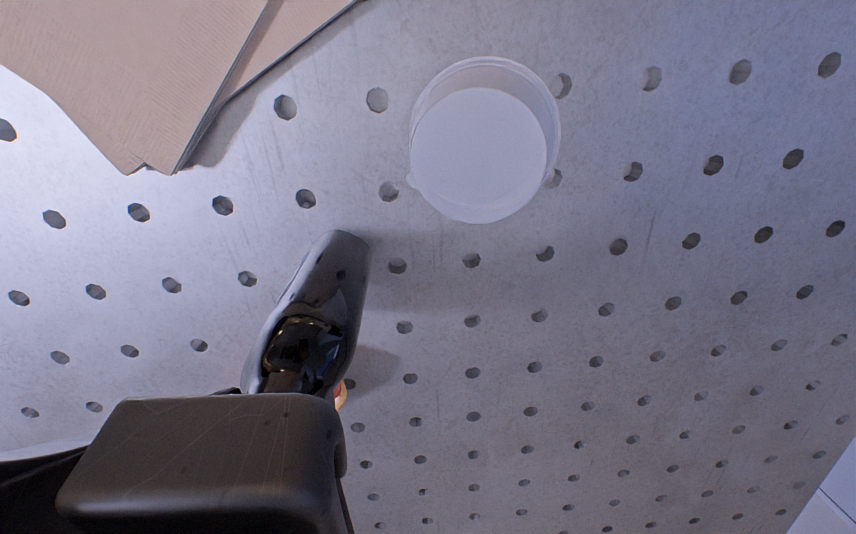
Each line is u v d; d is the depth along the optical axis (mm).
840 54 197
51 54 165
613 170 219
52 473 68
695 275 257
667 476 366
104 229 219
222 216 220
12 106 187
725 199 232
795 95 205
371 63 187
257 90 190
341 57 185
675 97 202
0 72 180
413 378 295
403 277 245
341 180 213
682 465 359
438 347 275
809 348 296
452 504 369
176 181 209
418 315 260
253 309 251
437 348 275
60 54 165
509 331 271
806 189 232
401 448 325
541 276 251
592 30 185
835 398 325
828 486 832
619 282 256
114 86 172
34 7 157
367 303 253
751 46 193
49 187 207
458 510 374
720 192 229
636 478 365
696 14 185
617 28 186
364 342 269
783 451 357
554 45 188
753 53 194
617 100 201
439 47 185
